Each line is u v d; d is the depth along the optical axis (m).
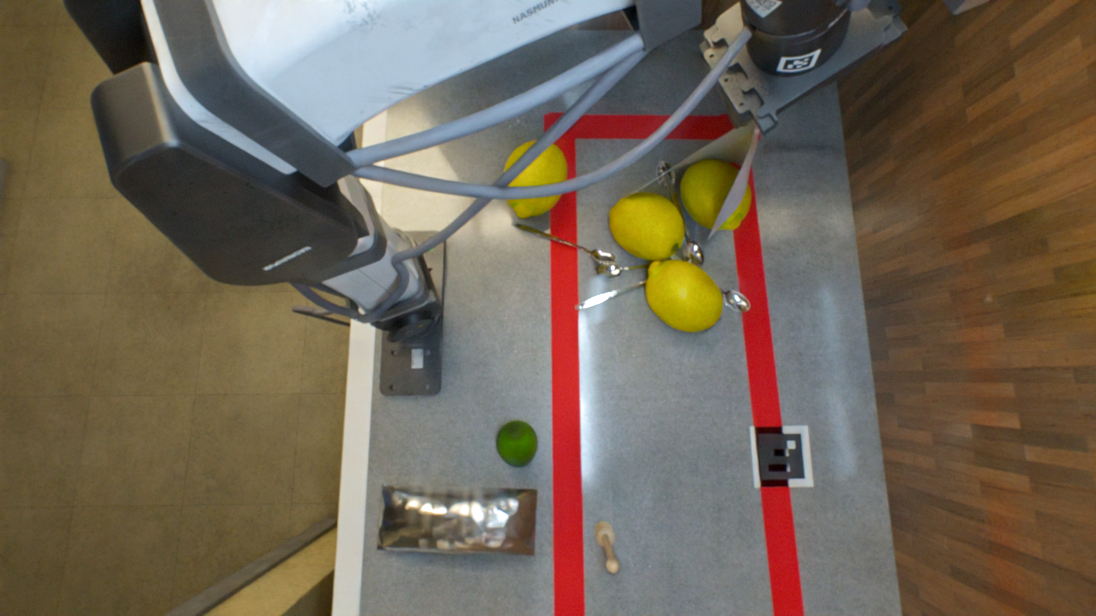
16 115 1.584
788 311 0.602
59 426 1.415
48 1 1.658
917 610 0.520
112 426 1.417
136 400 1.430
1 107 1.588
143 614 1.331
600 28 0.665
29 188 1.541
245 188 0.161
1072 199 0.361
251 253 0.204
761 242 0.618
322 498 1.388
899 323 0.543
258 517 1.378
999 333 0.421
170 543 1.363
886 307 0.564
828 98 0.654
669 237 0.541
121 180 0.136
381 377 0.573
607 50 0.180
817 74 0.296
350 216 0.233
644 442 0.573
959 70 0.460
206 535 1.368
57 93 1.599
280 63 0.142
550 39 0.665
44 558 1.353
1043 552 0.385
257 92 0.140
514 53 0.661
